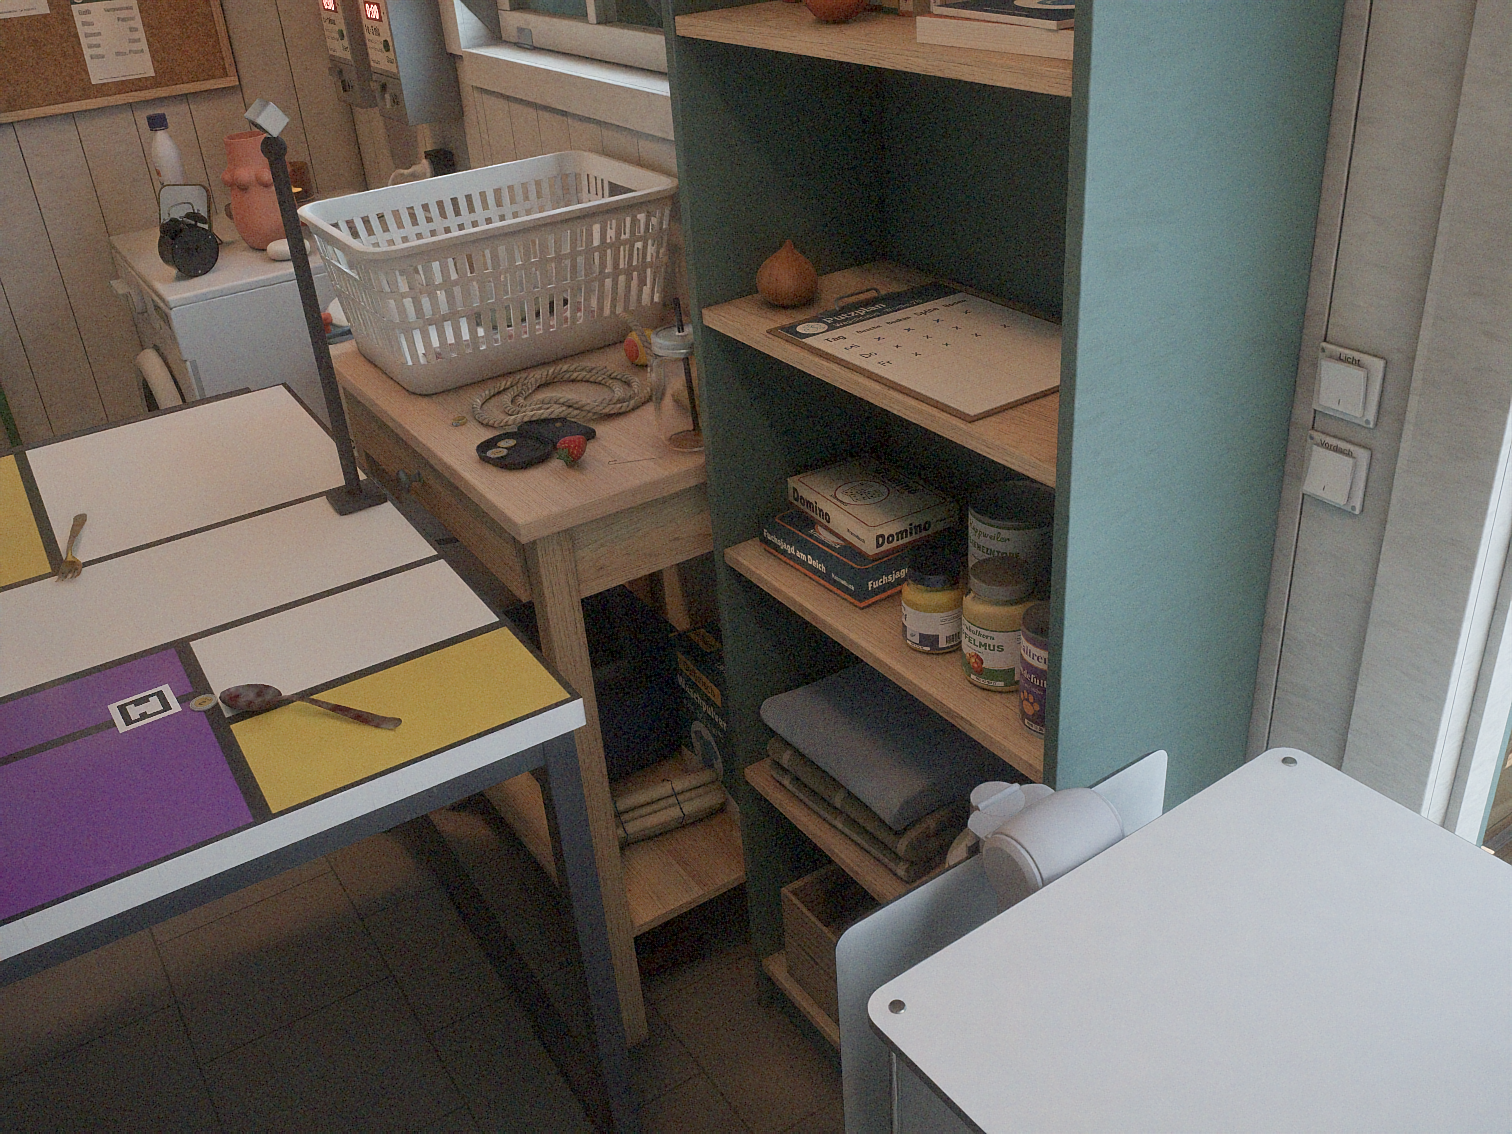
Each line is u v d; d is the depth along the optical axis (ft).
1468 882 2.988
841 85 4.753
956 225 4.744
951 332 4.345
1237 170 3.301
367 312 6.031
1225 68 3.141
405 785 3.842
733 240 4.749
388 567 4.881
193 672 4.343
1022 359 4.095
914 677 4.397
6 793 3.837
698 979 6.693
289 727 4.032
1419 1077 2.550
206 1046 6.522
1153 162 3.126
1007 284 4.618
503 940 6.039
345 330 7.243
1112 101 2.981
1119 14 2.896
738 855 6.420
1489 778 4.026
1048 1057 2.657
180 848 3.571
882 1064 3.429
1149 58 2.994
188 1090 6.293
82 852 3.583
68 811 3.744
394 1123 6.055
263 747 3.951
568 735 4.134
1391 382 3.529
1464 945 2.829
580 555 5.172
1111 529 3.562
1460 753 3.834
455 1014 6.599
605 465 5.236
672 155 6.368
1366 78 3.313
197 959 7.047
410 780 3.845
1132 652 3.831
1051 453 3.534
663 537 5.360
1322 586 3.938
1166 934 2.920
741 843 6.494
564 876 4.381
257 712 4.115
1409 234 3.351
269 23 9.798
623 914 5.977
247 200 8.619
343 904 7.343
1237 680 4.210
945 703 4.260
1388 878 3.018
